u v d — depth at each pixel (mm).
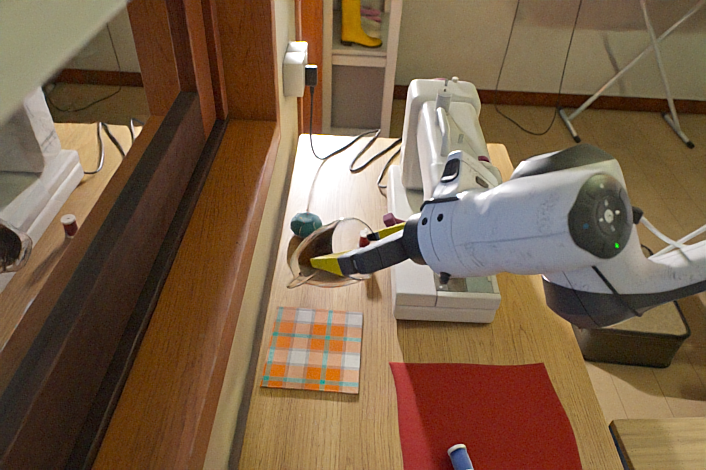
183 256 737
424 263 586
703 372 1843
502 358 922
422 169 924
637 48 3062
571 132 3041
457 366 904
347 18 2446
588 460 790
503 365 910
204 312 663
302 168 1331
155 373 594
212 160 914
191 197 817
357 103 2739
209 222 793
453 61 3128
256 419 815
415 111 1026
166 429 545
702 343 1940
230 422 772
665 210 2542
